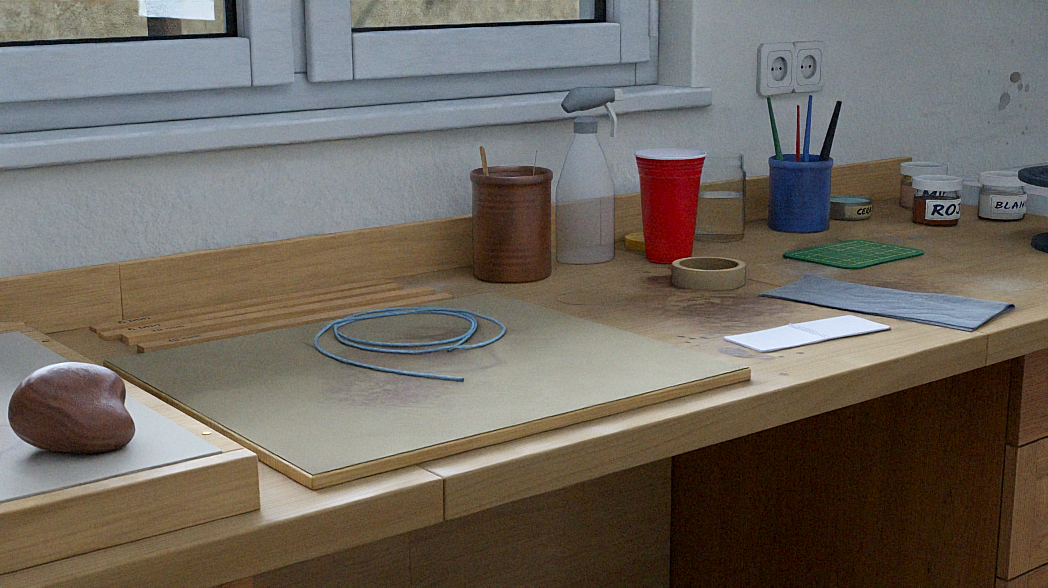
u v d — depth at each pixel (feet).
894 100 8.292
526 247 6.110
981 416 5.932
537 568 7.068
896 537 6.387
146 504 3.411
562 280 6.204
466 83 6.730
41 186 5.335
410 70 6.444
